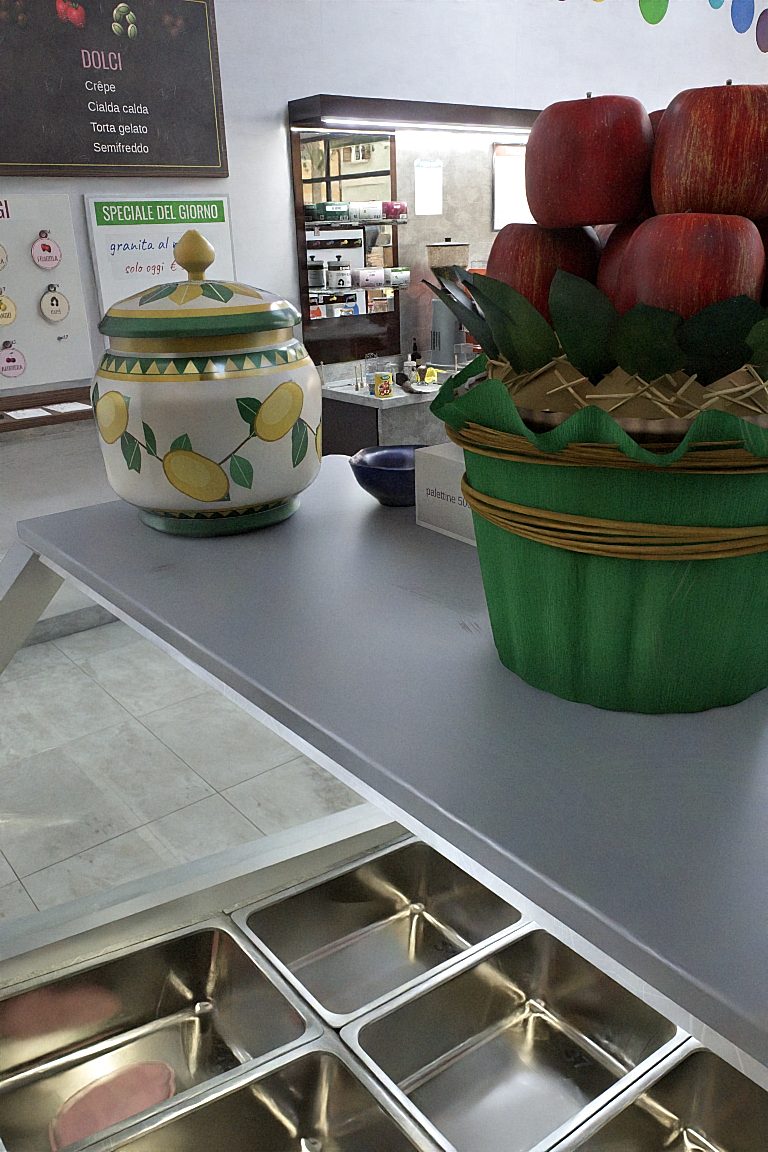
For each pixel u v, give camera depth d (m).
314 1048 1.005
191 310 0.817
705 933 0.379
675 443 0.451
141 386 0.826
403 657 0.633
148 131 3.451
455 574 0.781
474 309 0.594
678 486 0.470
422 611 0.708
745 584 0.507
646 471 0.467
